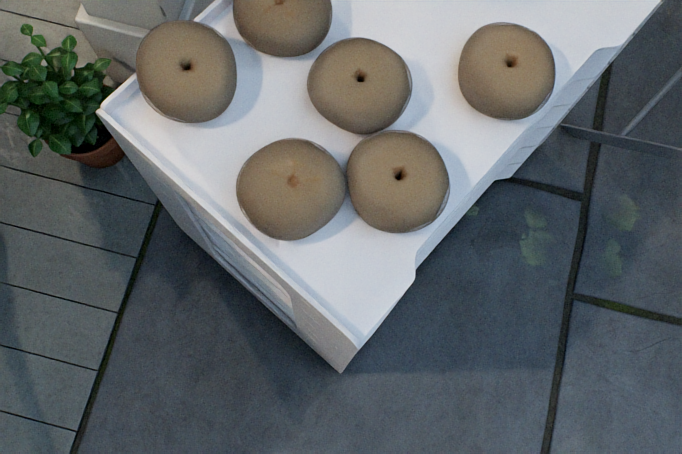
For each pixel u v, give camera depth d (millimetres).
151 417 912
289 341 946
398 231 561
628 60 1084
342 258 575
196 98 570
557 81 627
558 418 930
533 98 583
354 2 643
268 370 934
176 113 575
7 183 995
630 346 959
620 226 1007
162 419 912
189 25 580
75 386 920
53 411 910
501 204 1011
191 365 932
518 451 915
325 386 930
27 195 991
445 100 618
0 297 949
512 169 1003
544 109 688
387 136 567
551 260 990
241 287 965
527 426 925
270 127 606
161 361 932
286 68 622
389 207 550
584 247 998
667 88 995
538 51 593
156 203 997
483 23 642
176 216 862
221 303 957
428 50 632
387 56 587
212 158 596
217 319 951
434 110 615
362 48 588
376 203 550
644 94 1069
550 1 650
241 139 602
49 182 997
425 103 617
